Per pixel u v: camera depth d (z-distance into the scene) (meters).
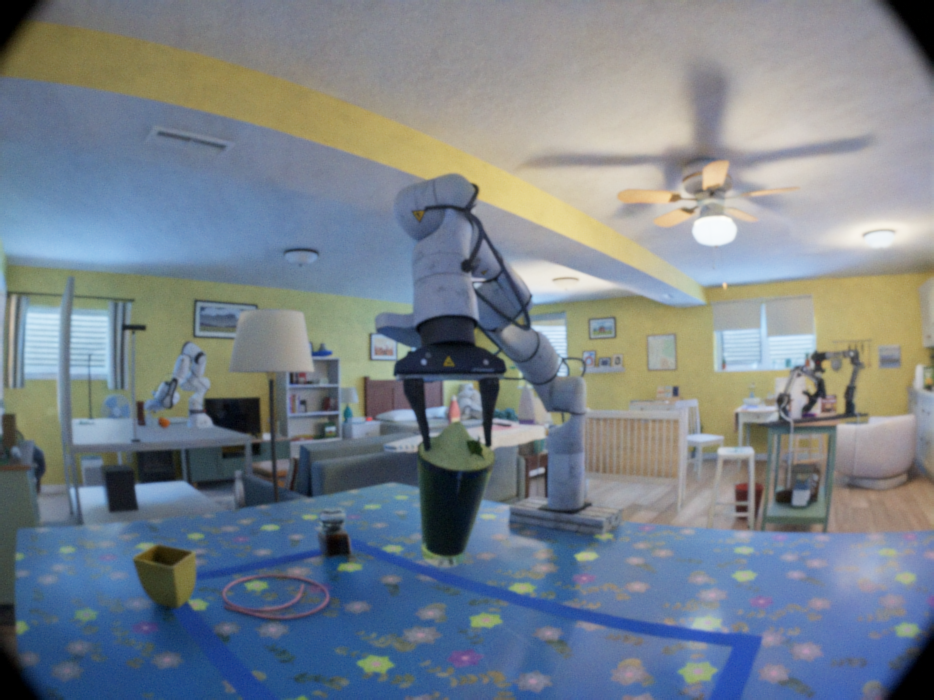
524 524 1.208
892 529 2.338
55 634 0.424
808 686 0.358
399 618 0.695
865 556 0.648
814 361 2.855
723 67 1.410
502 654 0.581
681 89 1.622
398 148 2.014
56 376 3.761
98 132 1.279
